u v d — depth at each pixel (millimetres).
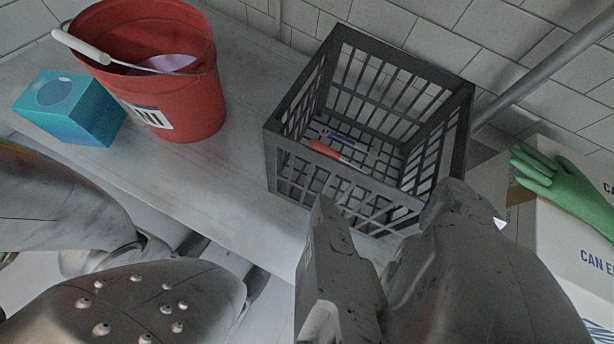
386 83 838
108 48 482
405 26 663
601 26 431
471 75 688
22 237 227
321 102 664
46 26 736
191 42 559
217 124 614
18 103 444
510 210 438
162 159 575
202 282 175
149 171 557
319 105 678
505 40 587
